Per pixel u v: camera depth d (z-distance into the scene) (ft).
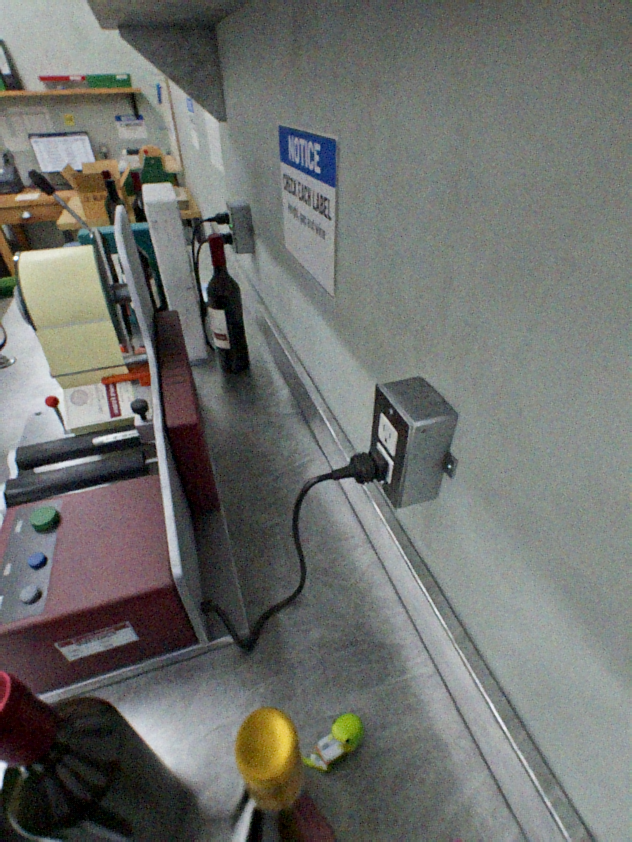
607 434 0.800
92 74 11.008
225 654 1.675
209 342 3.653
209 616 1.728
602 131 0.690
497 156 0.909
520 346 0.963
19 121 11.683
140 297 2.018
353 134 1.508
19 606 1.323
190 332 3.280
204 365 3.402
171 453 1.826
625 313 0.718
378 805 1.317
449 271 1.152
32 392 3.148
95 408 2.184
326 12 1.504
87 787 0.837
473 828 1.272
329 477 1.399
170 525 1.430
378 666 1.629
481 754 1.411
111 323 2.073
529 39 0.779
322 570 1.954
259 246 3.465
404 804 1.318
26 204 11.018
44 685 1.493
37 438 2.630
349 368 2.061
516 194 0.882
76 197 8.724
